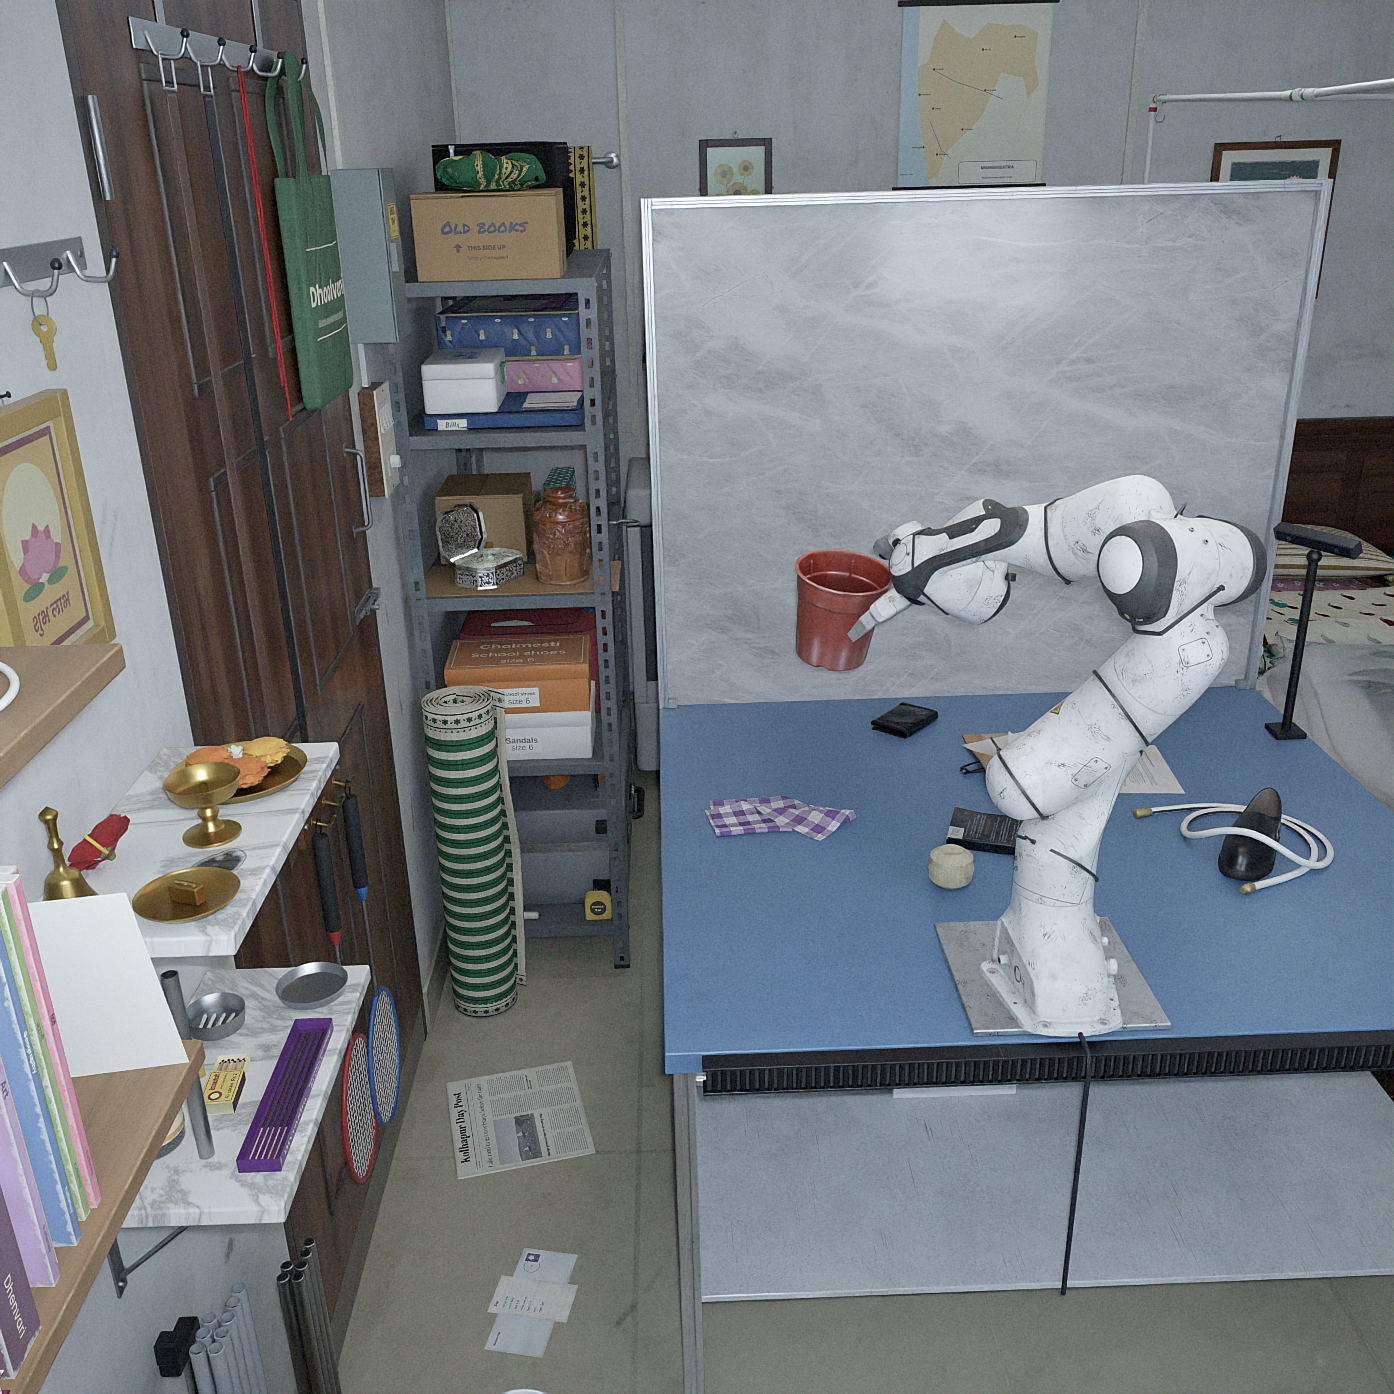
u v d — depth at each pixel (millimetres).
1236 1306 2223
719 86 3732
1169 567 1504
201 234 1672
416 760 2931
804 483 2685
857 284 2538
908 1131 2309
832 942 2001
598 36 3678
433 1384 2122
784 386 2609
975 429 2652
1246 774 2487
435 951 3072
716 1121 2345
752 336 2570
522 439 2691
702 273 2522
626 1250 2370
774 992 1887
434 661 3184
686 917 2076
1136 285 2552
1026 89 3741
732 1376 2122
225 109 1778
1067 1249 1839
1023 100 3752
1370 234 3917
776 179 3829
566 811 3135
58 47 1288
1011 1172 2211
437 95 3471
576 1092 2762
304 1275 1646
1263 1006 1828
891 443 2658
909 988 1888
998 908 2077
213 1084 1385
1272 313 2579
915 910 2078
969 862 2108
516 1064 2859
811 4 3656
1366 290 3979
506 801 2943
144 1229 1406
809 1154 2263
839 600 2111
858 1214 2133
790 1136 2305
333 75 2322
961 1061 1744
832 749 2636
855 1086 1757
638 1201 2479
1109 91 3755
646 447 4124
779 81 3730
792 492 2692
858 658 2199
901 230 2502
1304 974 1895
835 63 3714
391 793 2668
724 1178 2215
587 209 3696
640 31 3675
